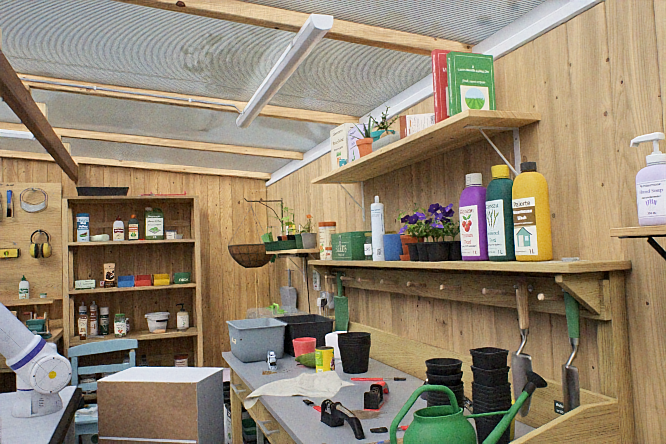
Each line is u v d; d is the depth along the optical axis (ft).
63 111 9.386
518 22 5.273
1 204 12.963
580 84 4.422
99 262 13.699
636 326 3.965
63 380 7.286
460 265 5.063
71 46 6.462
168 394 9.540
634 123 3.947
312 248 10.070
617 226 4.108
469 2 5.080
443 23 5.536
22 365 7.058
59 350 13.272
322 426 4.981
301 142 11.186
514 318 5.259
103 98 8.542
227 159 13.319
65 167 11.677
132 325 13.858
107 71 7.294
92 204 13.735
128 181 14.055
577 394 3.996
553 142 4.723
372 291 8.452
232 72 7.179
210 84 7.701
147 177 14.216
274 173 14.721
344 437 4.664
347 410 4.805
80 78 7.616
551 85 4.731
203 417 9.615
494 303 5.187
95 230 13.718
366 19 5.505
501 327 5.451
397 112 7.488
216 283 14.618
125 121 9.938
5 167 13.148
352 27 5.546
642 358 3.922
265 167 14.262
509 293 4.974
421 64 6.674
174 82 7.660
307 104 8.509
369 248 7.439
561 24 4.615
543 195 4.431
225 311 14.648
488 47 5.728
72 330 13.252
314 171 11.083
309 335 8.365
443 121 4.984
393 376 6.814
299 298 12.297
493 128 5.092
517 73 5.148
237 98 8.316
